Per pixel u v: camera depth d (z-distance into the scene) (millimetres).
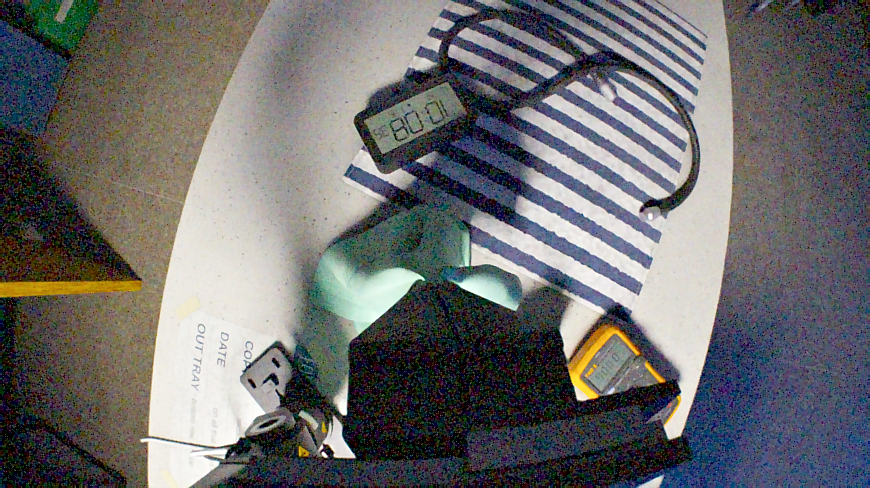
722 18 447
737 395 1146
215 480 202
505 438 63
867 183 1233
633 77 427
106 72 1169
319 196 413
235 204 410
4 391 1020
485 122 417
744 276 1175
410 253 278
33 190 1130
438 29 424
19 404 1065
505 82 420
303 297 406
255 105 418
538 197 413
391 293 261
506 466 59
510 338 82
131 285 1060
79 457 1065
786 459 1132
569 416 66
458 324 94
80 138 1149
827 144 1233
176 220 1141
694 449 1131
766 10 1272
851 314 1183
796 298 1177
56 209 1129
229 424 394
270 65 421
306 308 405
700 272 418
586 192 415
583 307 412
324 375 401
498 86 420
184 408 393
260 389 388
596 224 413
